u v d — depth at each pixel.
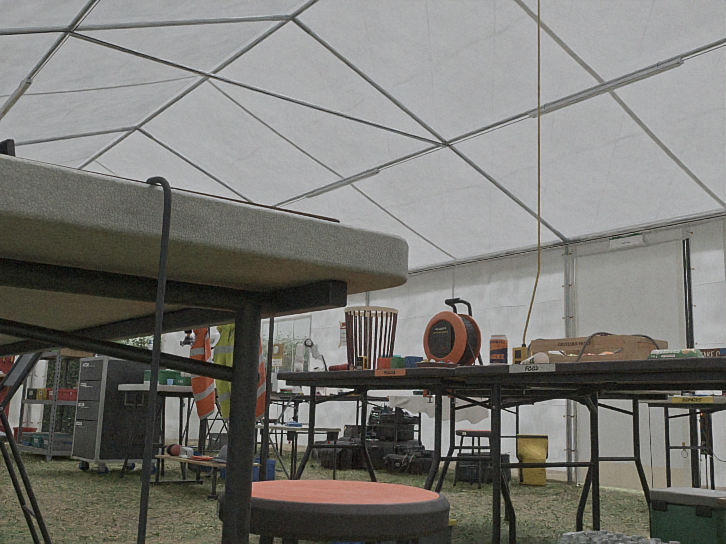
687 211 6.282
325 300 0.780
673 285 6.299
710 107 5.148
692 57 4.749
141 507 0.556
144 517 0.556
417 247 8.461
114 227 0.604
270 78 6.553
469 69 5.614
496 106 5.901
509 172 6.630
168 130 8.015
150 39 5.477
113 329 1.261
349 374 3.328
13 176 0.564
